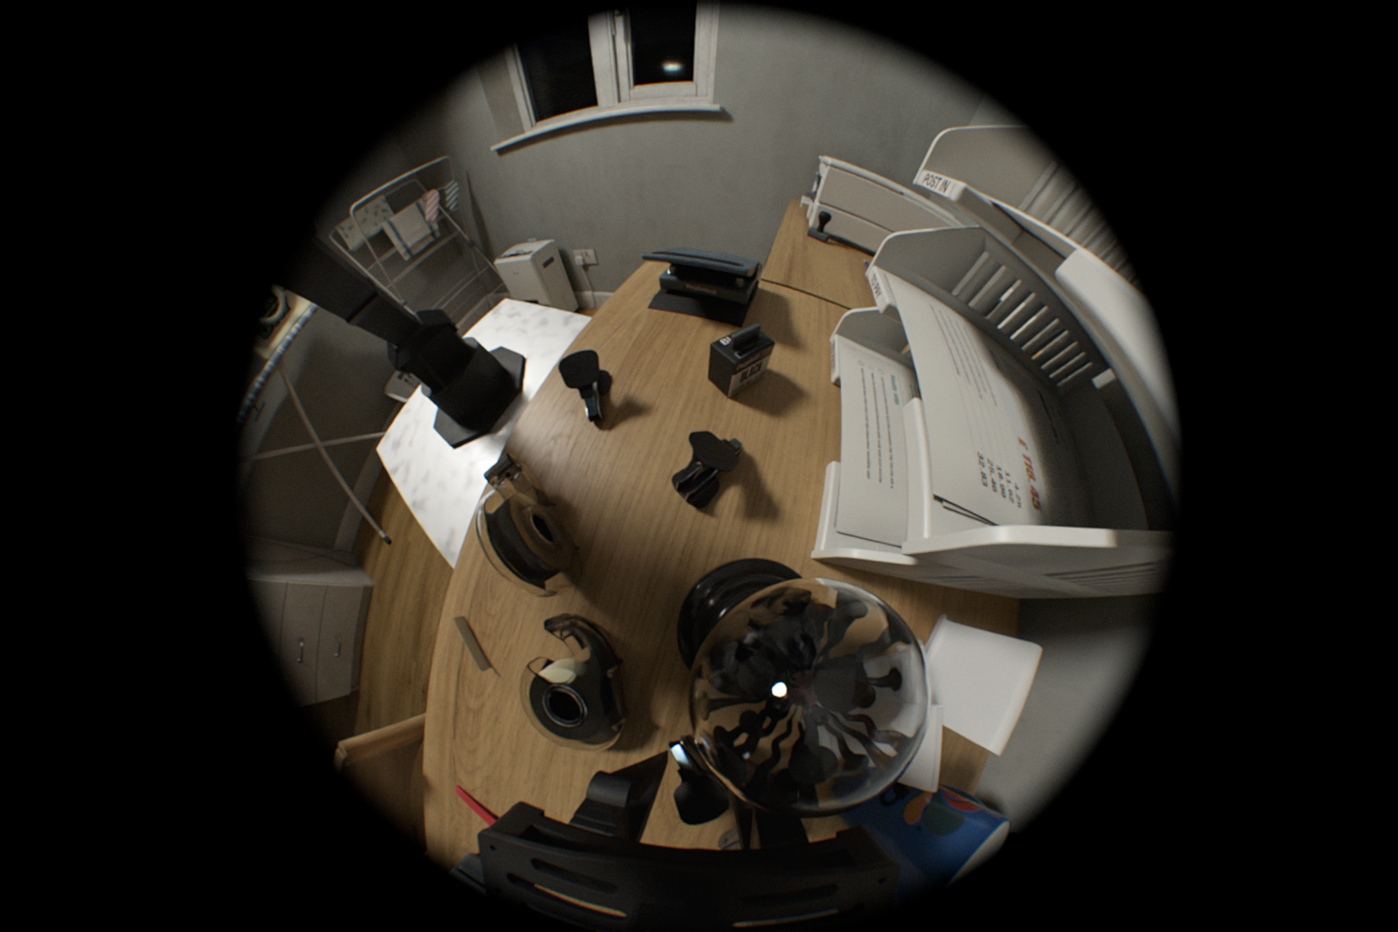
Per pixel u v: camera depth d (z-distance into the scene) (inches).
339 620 15.56
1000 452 3.56
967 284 4.87
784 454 7.85
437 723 3.65
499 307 16.27
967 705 3.38
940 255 4.59
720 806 2.91
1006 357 5.32
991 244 3.29
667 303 9.98
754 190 22.90
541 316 15.55
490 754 3.71
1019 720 3.61
